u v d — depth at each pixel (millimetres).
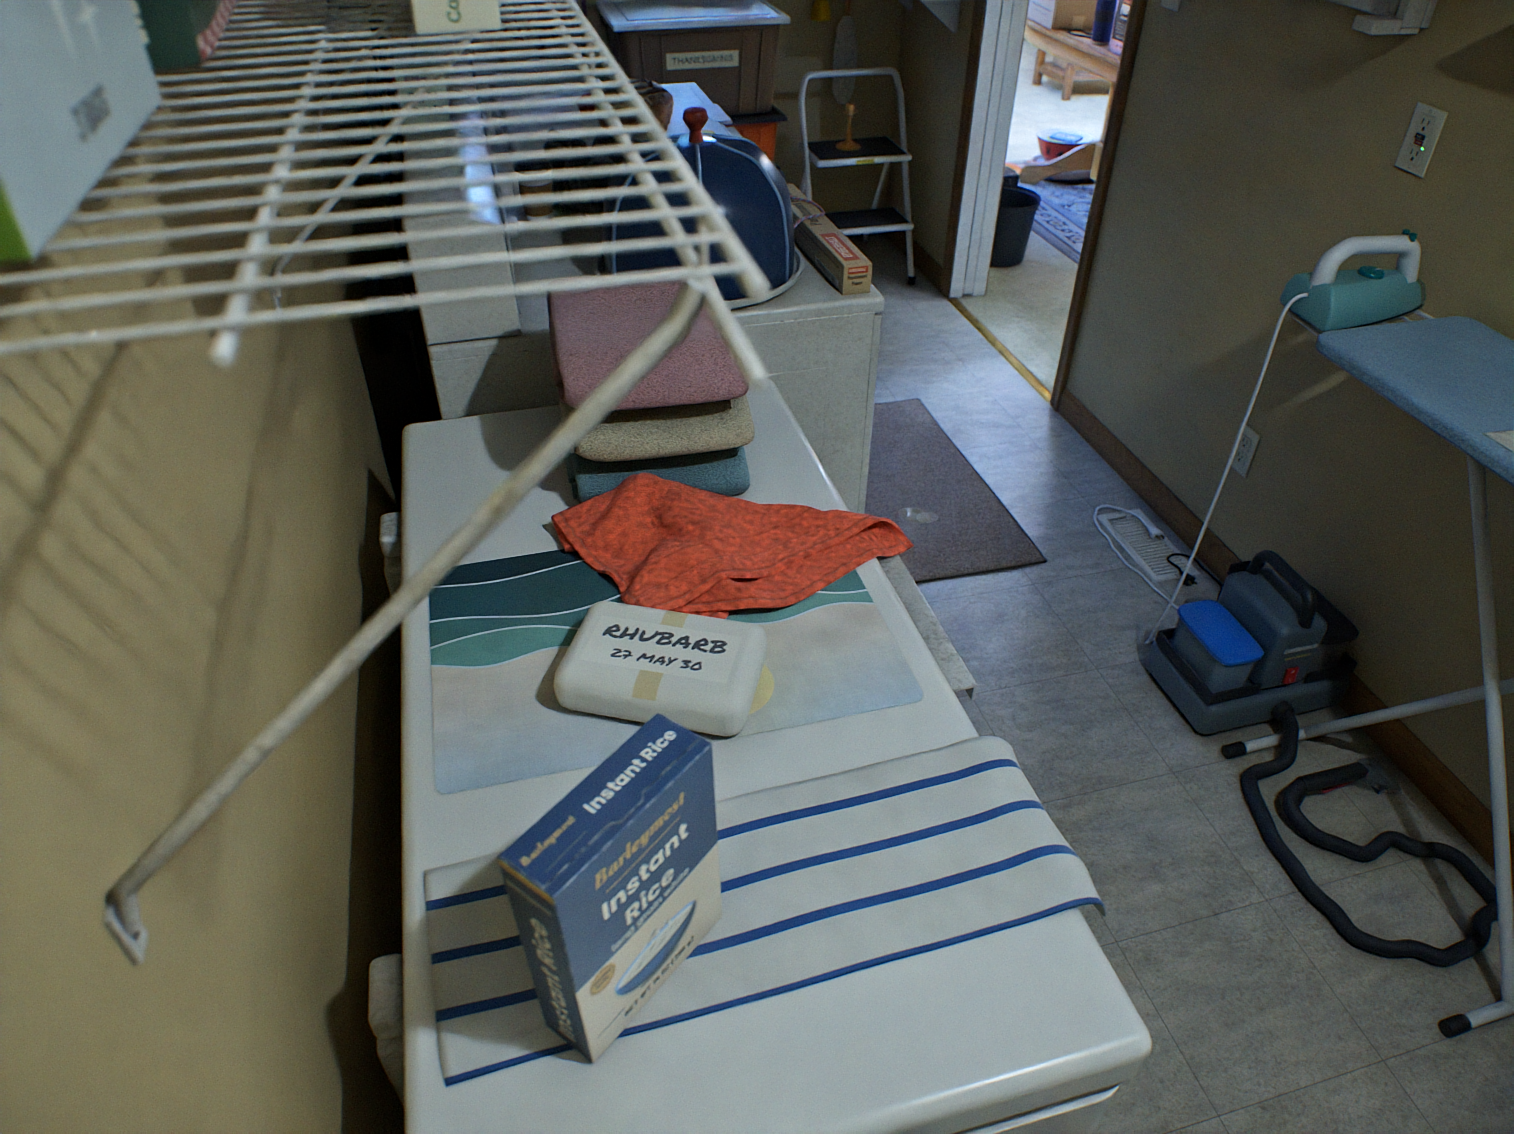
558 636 1080
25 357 489
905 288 3846
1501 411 1458
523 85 3103
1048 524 2682
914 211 3961
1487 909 1753
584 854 618
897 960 795
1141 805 1968
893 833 886
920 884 846
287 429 1047
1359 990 1667
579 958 648
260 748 442
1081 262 2875
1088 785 2006
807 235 1705
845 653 1063
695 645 997
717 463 1268
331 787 986
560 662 1049
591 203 1790
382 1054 810
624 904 668
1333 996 1659
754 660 991
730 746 965
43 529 481
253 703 778
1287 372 2189
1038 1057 735
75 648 495
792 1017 758
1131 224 2640
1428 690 1953
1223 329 2365
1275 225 2150
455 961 786
